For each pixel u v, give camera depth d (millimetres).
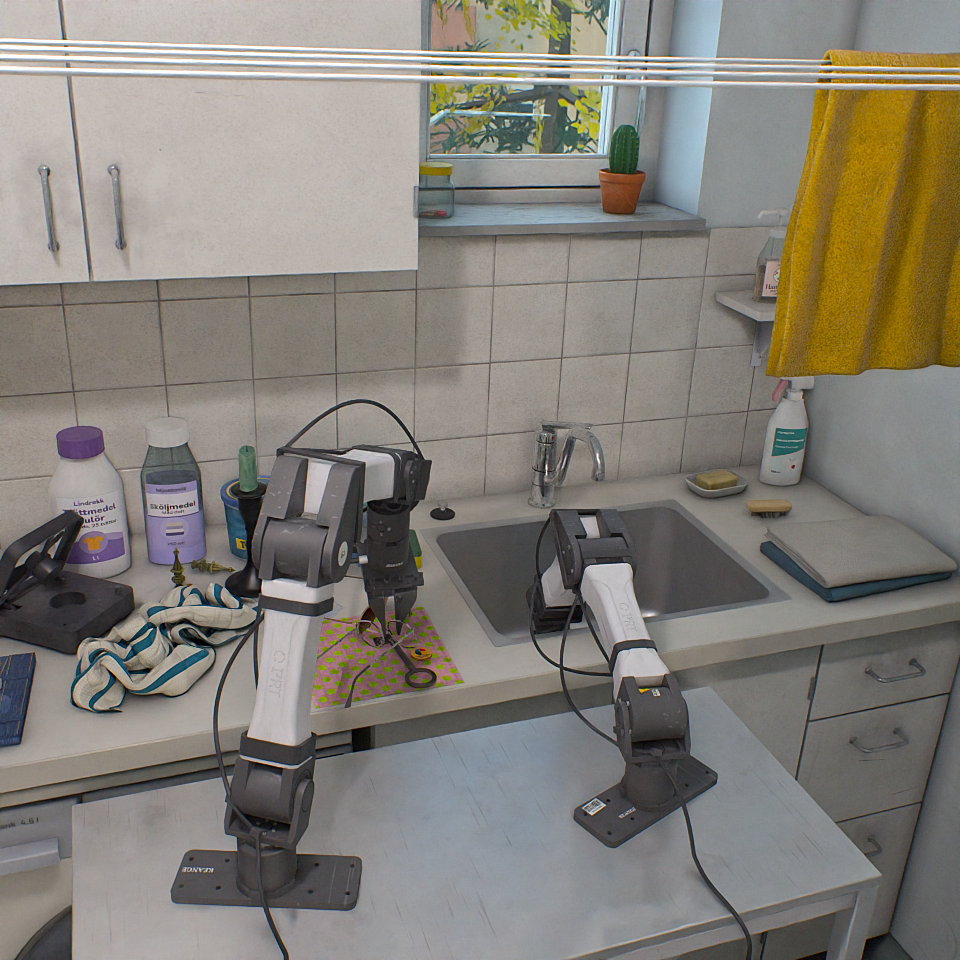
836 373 1083
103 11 1321
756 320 2216
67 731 1418
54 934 1498
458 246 1933
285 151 1458
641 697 1279
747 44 1975
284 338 1891
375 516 1380
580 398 2147
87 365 1795
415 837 1250
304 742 1130
